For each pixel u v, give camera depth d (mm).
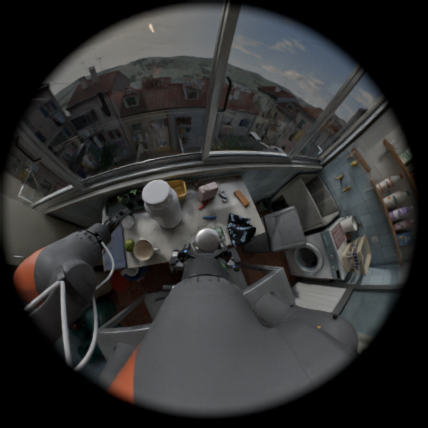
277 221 838
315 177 1167
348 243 729
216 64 188
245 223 618
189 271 136
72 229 585
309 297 772
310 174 1053
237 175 769
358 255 477
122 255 453
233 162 692
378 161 359
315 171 1099
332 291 626
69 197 414
